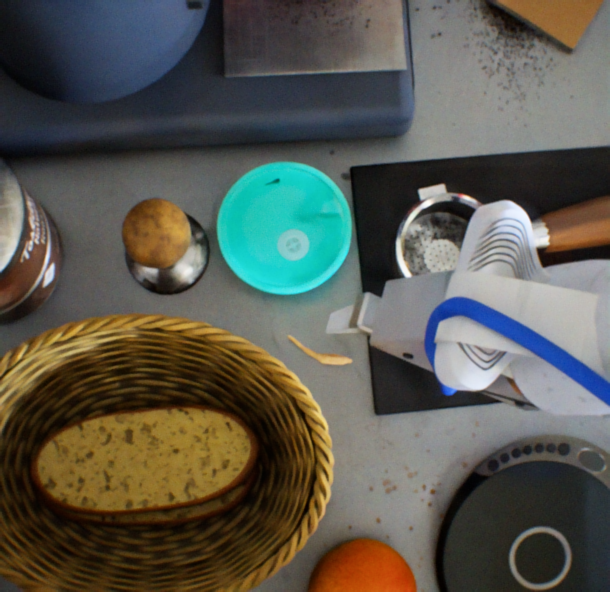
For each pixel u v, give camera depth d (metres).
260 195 0.780
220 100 0.760
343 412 0.777
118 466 0.738
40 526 0.754
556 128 0.808
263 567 0.698
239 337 0.721
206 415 0.744
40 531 0.751
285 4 0.768
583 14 0.812
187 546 0.757
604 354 0.504
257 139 0.783
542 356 0.506
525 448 0.747
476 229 0.546
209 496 0.735
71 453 0.739
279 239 0.775
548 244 0.750
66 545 0.752
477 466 0.770
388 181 0.796
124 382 0.775
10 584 0.758
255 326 0.786
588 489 0.741
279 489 0.748
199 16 0.760
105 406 0.773
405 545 0.762
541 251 0.756
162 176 0.804
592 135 0.808
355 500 0.767
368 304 0.638
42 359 0.735
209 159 0.806
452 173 0.797
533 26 0.816
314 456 0.722
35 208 0.719
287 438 0.741
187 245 0.732
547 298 0.519
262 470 0.765
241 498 0.749
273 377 0.723
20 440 0.763
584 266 0.543
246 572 0.704
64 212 0.800
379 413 0.771
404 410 0.771
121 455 0.739
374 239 0.790
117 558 0.754
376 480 0.769
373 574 0.697
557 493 0.741
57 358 0.741
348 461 0.771
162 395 0.774
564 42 0.809
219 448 0.740
